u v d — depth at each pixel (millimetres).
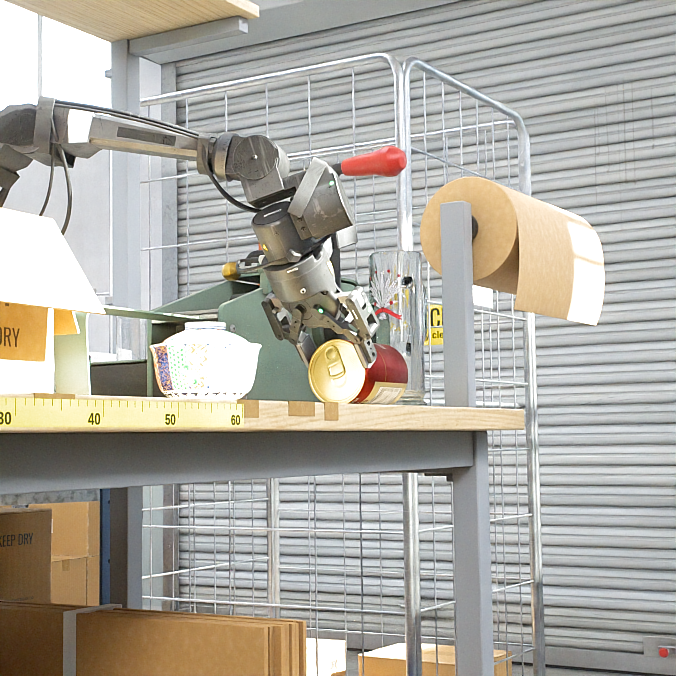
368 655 3015
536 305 1978
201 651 1416
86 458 1109
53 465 1074
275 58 5564
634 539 4610
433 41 5183
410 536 2551
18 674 1555
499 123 3246
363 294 1458
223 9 2065
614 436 4670
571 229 2121
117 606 1576
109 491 2187
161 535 5805
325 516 5286
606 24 4795
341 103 5373
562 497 4758
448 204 1912
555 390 4800
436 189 5117
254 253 1776
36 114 1460
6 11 6730
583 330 4757
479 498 1788
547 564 4784
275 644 1396
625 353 4673
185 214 5767
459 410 1640
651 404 4624
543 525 4810
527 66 4943
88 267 6138
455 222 1904
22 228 1100
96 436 1122
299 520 5370
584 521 4709
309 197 1409
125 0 2017
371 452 1541
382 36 5292
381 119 5271
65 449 1088
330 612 5263
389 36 5272
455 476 1804
